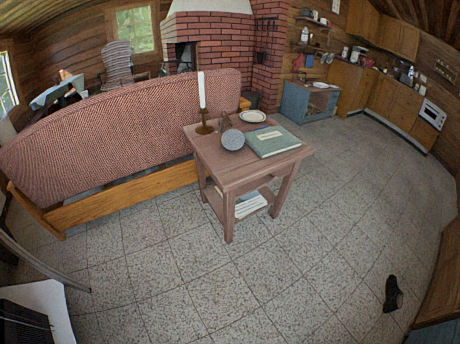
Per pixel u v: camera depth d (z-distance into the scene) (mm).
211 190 1062
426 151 1712
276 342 546
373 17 1490
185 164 1064
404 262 730
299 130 1989
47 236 814
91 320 507
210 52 1755
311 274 806
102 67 2544
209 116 914
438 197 1119
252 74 2208
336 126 2157
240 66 2055
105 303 614
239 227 1048
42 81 1830
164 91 676
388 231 947
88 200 819
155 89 651
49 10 783
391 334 377
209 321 636
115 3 1805
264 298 726
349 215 1090
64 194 713
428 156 1792
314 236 986
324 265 838
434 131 1442
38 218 625
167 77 682
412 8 657
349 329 521
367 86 2091
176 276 802
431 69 1270
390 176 1406
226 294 745
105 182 850
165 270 821
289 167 741
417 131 1766
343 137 1936
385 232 946
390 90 1996
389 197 1195
